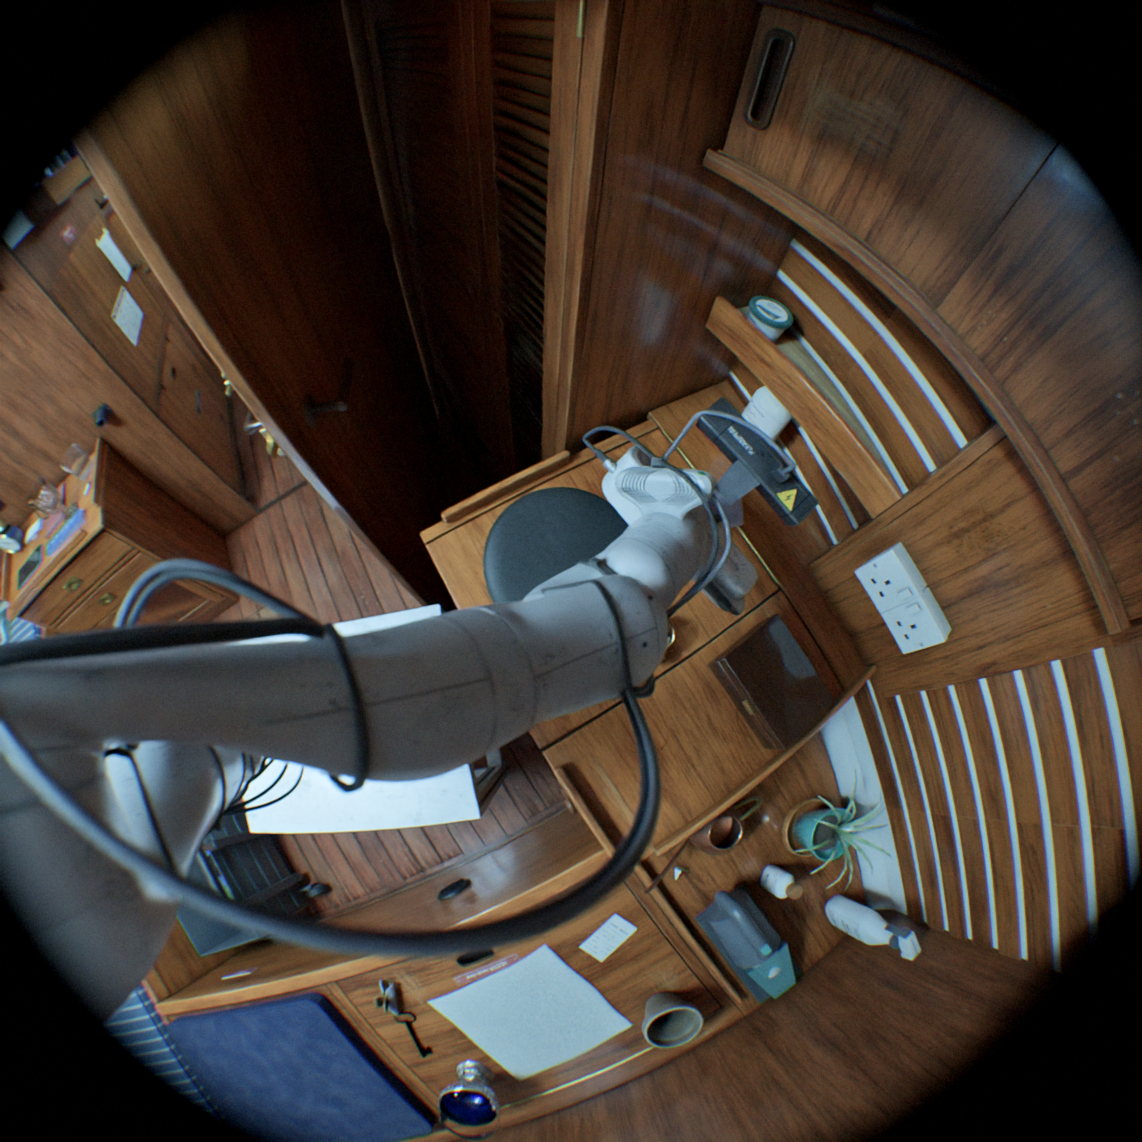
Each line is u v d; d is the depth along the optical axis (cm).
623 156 28.4
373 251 74.4
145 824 11.4
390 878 108.8
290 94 26.6
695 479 36.4
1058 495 18.8
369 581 141.3
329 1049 44.2
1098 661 22.9
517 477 67.4
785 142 24.1
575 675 21.7
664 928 64.5
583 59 19.2
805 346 58.5
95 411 67.5
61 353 49.1
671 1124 33.8
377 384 80.0
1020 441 20.5
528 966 60.3
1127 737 18.2
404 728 14.3
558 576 32.6
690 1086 41.9
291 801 60.6
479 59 26.4
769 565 67.7
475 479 156.0
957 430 38.1
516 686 18.6
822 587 66.0
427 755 15.1
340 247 54.9
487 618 20.1
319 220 44.9
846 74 14.7
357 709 13.0
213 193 20.8
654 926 64.6
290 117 28.7
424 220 72.0
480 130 36.4
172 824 12.6
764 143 25.9
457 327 92.6
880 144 17.5
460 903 73.9
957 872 42.8
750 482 35.1
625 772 56.3
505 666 18.5
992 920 33.1
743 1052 45.4
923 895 50.3
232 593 131.6
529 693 19.2
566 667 21.3
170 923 7.2
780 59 17.3
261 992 49.0
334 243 52.1
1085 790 22.8
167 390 102.5
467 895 77.6
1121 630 15.3
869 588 52.6
